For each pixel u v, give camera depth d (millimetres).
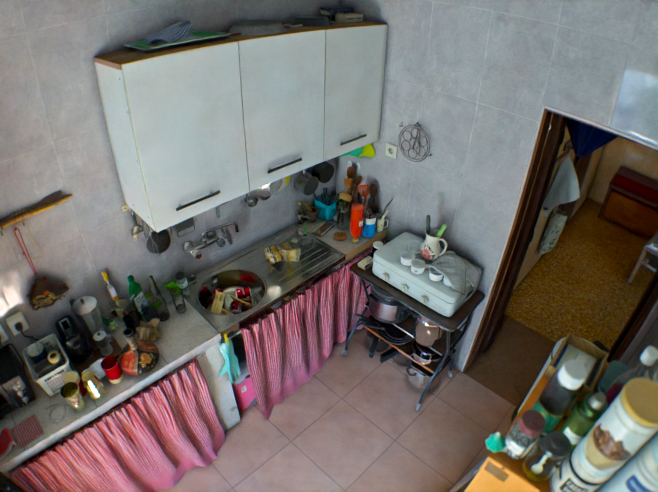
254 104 1784
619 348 2138
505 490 879
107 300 2036
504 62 1819
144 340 1892
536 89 1768
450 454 2398
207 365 2097
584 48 1527
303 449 2420
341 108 2203
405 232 2678
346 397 2743
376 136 2543
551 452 750
